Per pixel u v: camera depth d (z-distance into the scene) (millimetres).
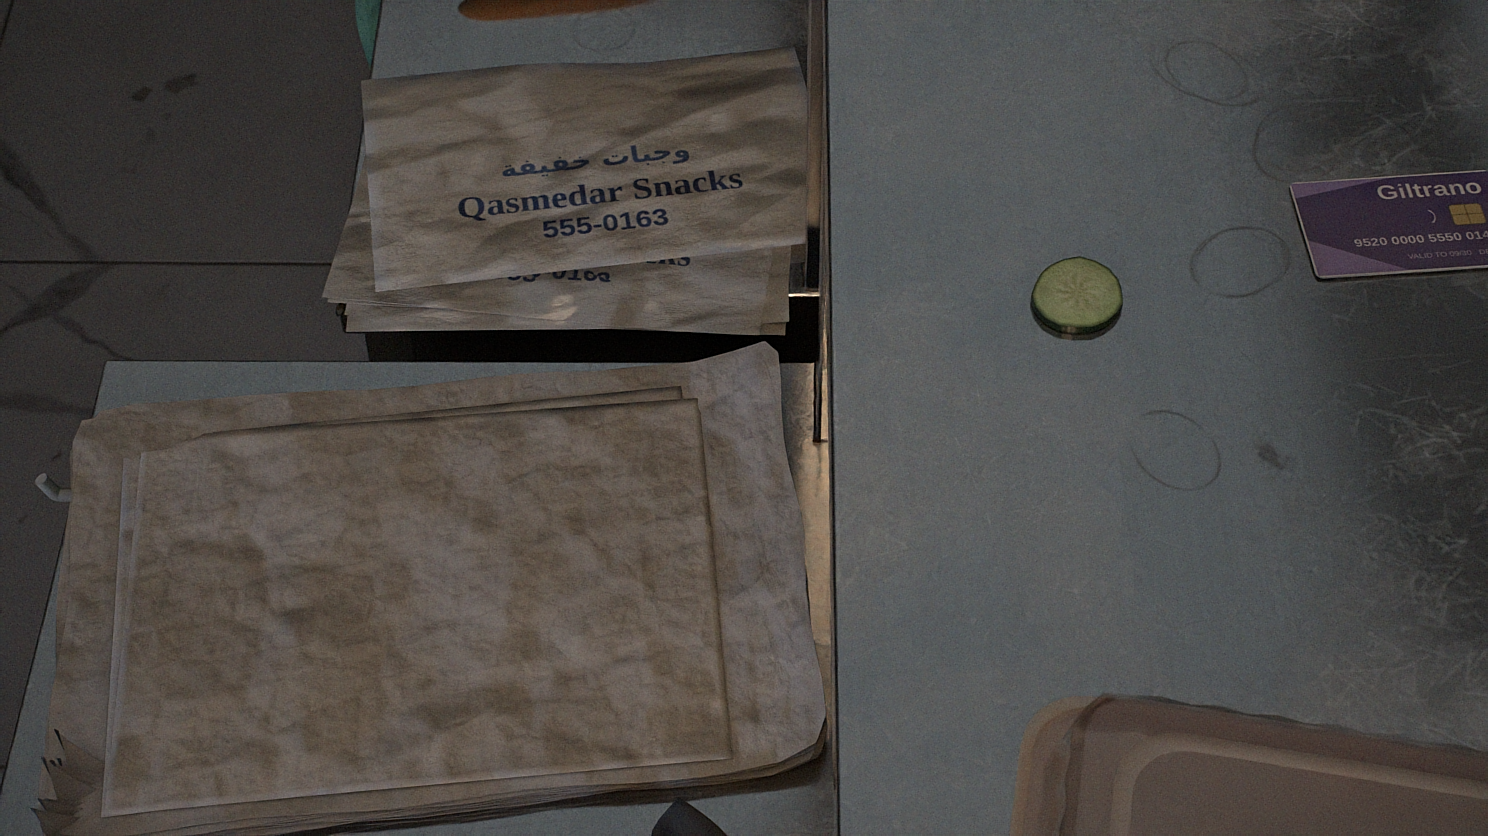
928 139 1104
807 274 1502
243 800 1268
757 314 1488
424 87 1613
